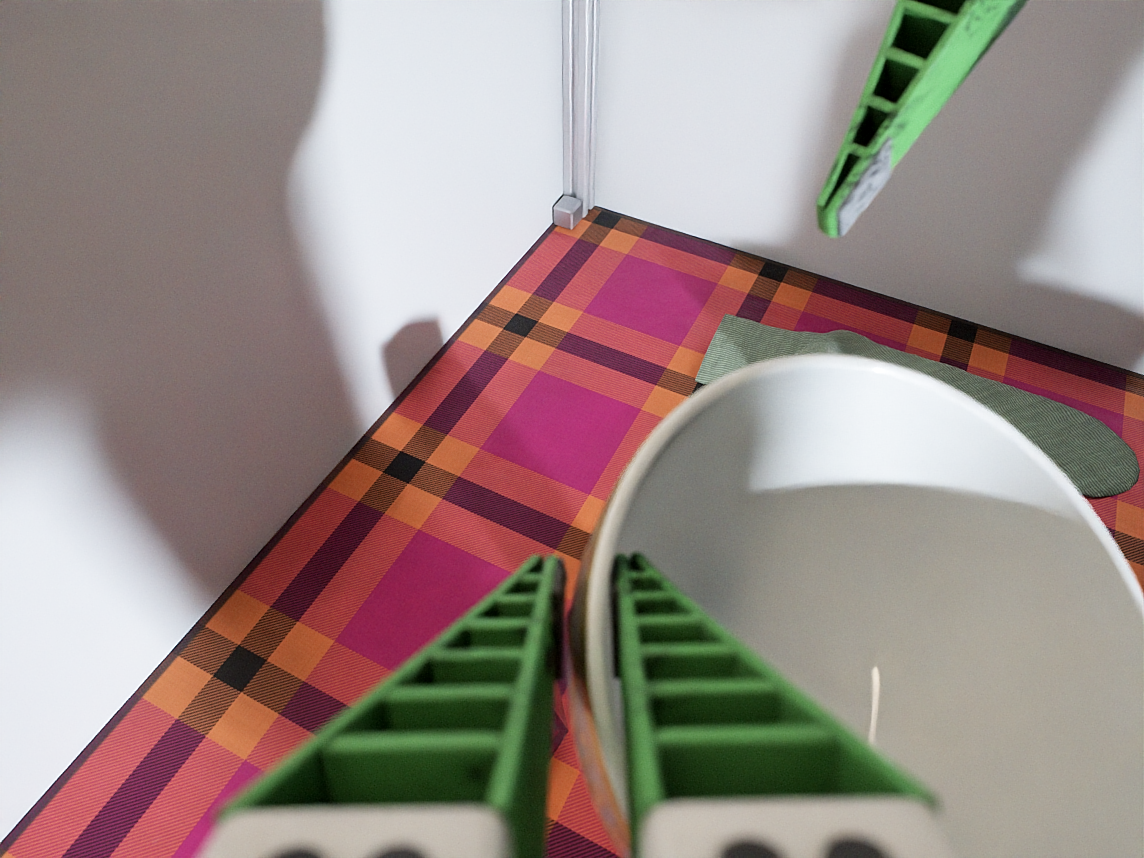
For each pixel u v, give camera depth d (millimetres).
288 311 390
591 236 631
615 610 107
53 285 274
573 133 597
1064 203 487
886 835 51
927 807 54
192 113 300
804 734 64
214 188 322
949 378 529
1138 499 474
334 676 395
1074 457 491
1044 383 535
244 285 356
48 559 313
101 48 260
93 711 366
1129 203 471
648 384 528
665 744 64
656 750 64
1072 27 423
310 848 50
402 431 497
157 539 364
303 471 450
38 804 354
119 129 276
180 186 307
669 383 529
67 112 257
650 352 547
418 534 449
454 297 537
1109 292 513
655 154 596
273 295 376
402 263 465
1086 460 489
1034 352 555
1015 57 445
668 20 520
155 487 351
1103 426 508
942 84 150
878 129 149
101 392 308
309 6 333
